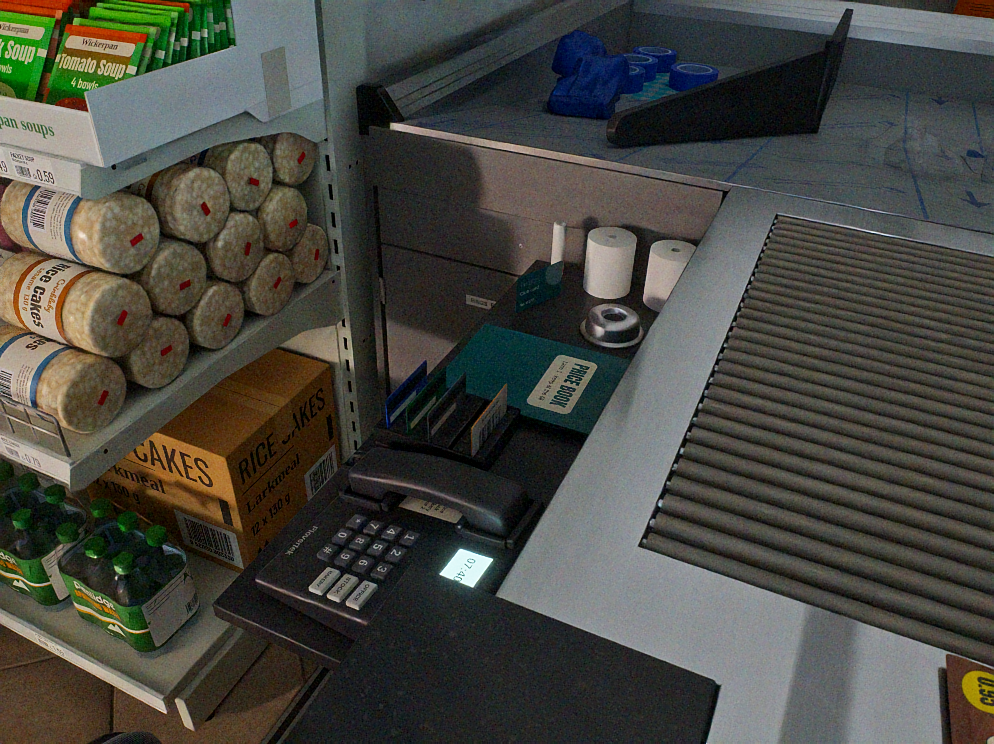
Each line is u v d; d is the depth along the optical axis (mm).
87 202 939
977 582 492
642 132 1225
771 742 399
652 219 1111
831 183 1120
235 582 680
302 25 1087
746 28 2087
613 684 418
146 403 1054
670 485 558
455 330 1376
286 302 1263
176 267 1038
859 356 709
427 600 461
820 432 608
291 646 638
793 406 646
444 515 700
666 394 645
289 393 1413
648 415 622
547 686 416
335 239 1349
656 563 496
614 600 472
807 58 1517
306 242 1288
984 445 600
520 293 1055
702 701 411
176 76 910
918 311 771
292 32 1073
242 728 1348
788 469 581
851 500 550
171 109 916
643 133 1228
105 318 942
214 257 1095
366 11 1283
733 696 420
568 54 1565
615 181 1105
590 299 1106
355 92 1264
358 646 433
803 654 443
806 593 479
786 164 1234
